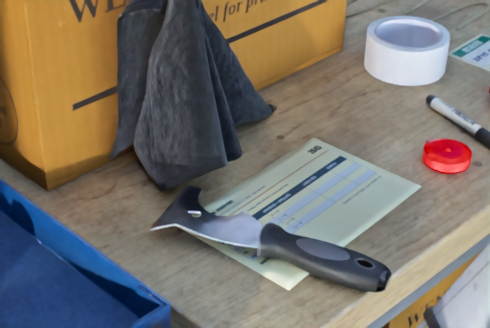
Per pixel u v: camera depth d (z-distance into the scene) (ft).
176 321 2.759
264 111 3.552
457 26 4.290
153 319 2.571
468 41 4.162
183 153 3.016
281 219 3.083
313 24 3.860
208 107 2.969
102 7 3.036
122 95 3.088
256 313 2.721
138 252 2.938
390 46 3.781
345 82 3.846
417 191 3.228
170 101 3.026
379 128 3.559
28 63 2.945
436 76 3.851
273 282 2.832
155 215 3.094
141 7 2.883
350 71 3.924
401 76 3.811
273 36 3.708
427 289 3.303
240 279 2.841
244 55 3.630
